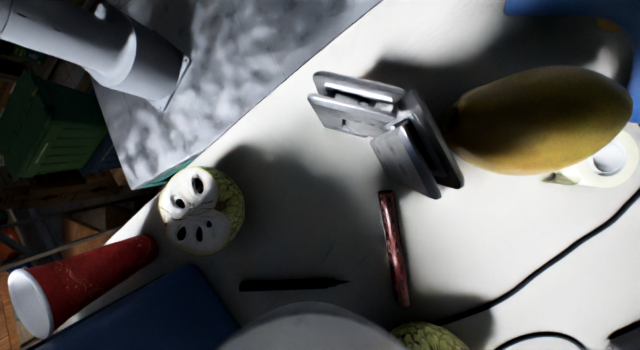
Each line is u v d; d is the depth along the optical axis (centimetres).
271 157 19.3
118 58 22.3
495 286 15.9
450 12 14.8
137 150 33.2
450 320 16.7
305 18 25.0
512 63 14.3
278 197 19.5
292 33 25.6
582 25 12.9
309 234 19.1
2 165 83.2
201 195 15.8
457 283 16.6
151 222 23.5
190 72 29.4
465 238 16.2
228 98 28.4
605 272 13.9
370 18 16.2
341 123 12.6
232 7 27.0
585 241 13.8
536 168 10.0
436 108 15.8
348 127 14.7
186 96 30.0
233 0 26.9
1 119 71.8
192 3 28.3
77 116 76.5
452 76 15.3
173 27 29.4
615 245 13.6
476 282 16.3
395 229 15.8
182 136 30.8
